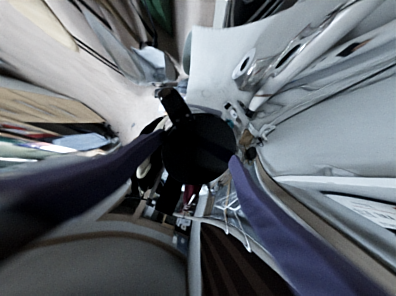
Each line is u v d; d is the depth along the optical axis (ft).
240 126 1.875
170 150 0.381
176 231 5.983
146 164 1.355
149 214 7.910
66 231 6.799
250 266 1.612
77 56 3.769
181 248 5.654
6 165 6.025
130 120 5.713
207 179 0.500
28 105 4.809
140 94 3.947
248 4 1.292
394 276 0.959
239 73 0.997
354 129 1.127
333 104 1.281
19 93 4.784
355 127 1.130
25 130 5.226
